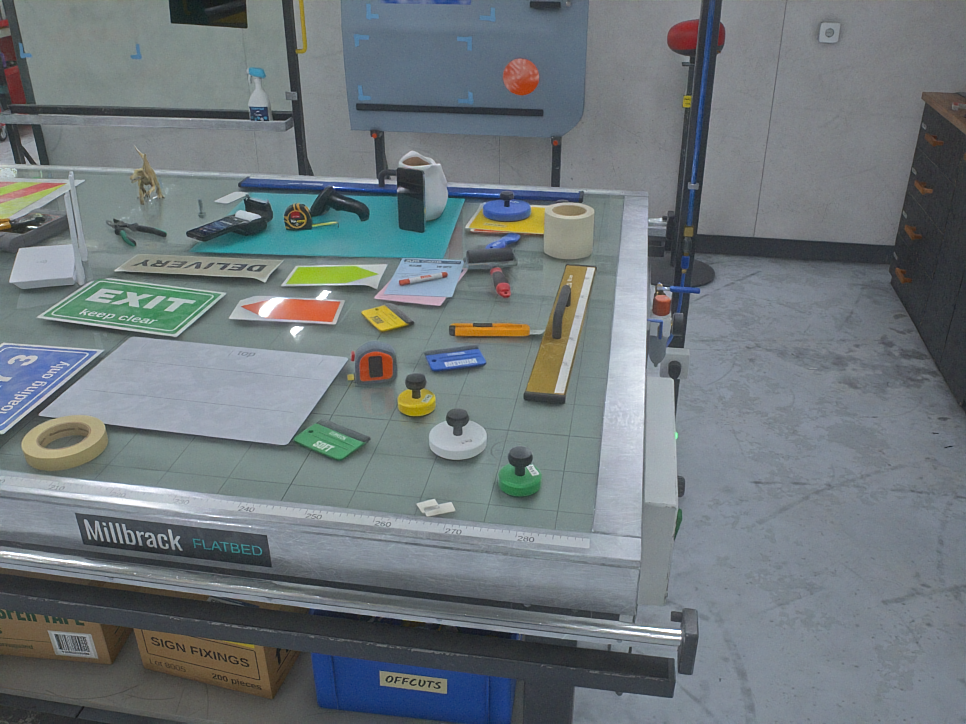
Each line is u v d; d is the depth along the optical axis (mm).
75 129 4839
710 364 3533
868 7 3928
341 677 1718
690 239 2488
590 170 4485
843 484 2829
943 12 3886
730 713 2049
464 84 3960
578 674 1227
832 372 3474
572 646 1261
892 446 3017
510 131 4052
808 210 4397
